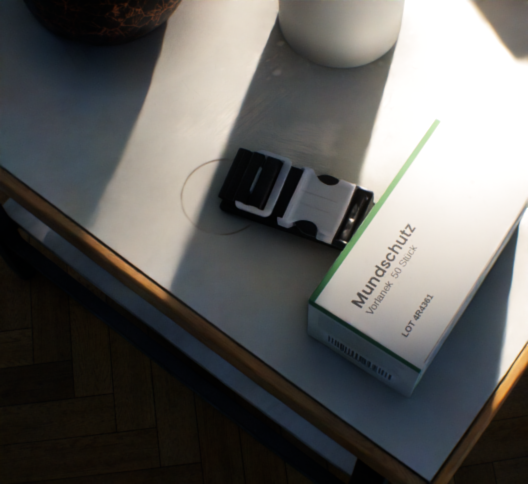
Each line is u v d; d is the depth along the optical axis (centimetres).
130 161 87.6
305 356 79.7
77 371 169.1
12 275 176.8
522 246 83.0
